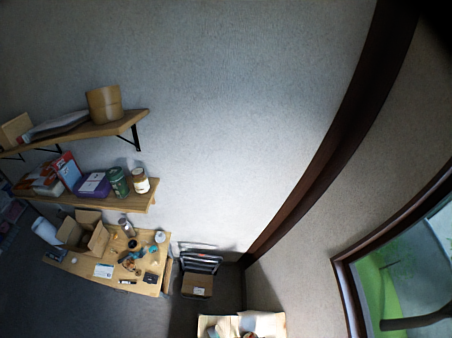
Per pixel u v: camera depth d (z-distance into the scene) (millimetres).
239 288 1481
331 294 396
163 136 513
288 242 794
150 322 1195
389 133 190
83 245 949
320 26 140
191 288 1240
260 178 636
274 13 155
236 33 223
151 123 470
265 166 580
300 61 245
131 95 382
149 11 173
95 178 583
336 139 404
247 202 776
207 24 210
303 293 566
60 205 969
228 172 630
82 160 602
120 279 837
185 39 247
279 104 371
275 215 838
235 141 508
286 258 787
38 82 258
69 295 1206
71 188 562
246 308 1246
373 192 278
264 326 618
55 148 529
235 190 713
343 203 413
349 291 339
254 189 695
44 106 346
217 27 215
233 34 226
